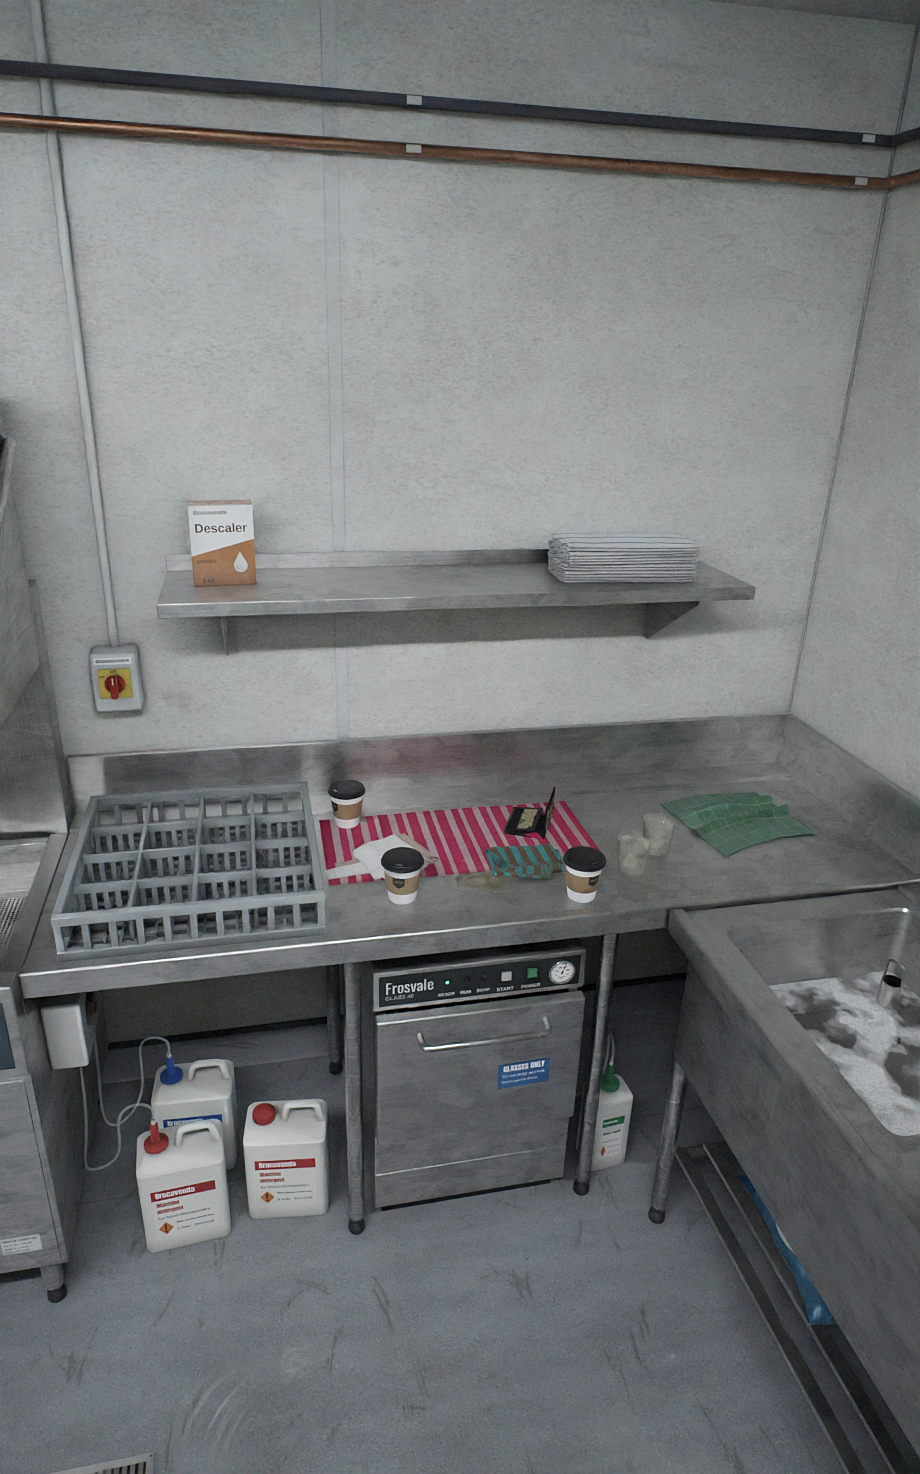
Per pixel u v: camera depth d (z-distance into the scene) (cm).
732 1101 171.7
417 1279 203.2
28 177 170.7
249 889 185.4
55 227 174.6
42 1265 187.6
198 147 174.5
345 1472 168.0
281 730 224.7
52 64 161.7
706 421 216.8
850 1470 150.7
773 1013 160.6
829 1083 145.4
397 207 185.5
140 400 189.4
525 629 228.0
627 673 239.0
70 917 165.0
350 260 187.5
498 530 216.5
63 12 162.4
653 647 237.6
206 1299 197.7
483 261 192.9
